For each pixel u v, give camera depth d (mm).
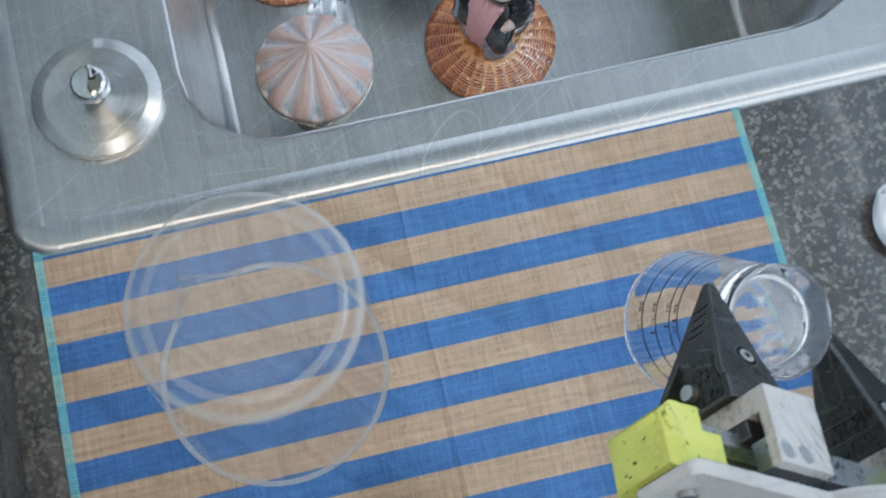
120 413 719
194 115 765
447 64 952
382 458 713
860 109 772
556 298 738
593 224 750
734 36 970
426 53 962
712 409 467
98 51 767
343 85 873
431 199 753
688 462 424
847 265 747
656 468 435
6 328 732
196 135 761
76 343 729
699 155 762
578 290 740
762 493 436
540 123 764
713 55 778
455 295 738
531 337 732
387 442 716
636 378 727
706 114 768
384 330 732
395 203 752
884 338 736
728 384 463
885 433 503
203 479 710
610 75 774
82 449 713
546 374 727
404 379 725
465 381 725
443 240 747
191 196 751
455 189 755
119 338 730
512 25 899
